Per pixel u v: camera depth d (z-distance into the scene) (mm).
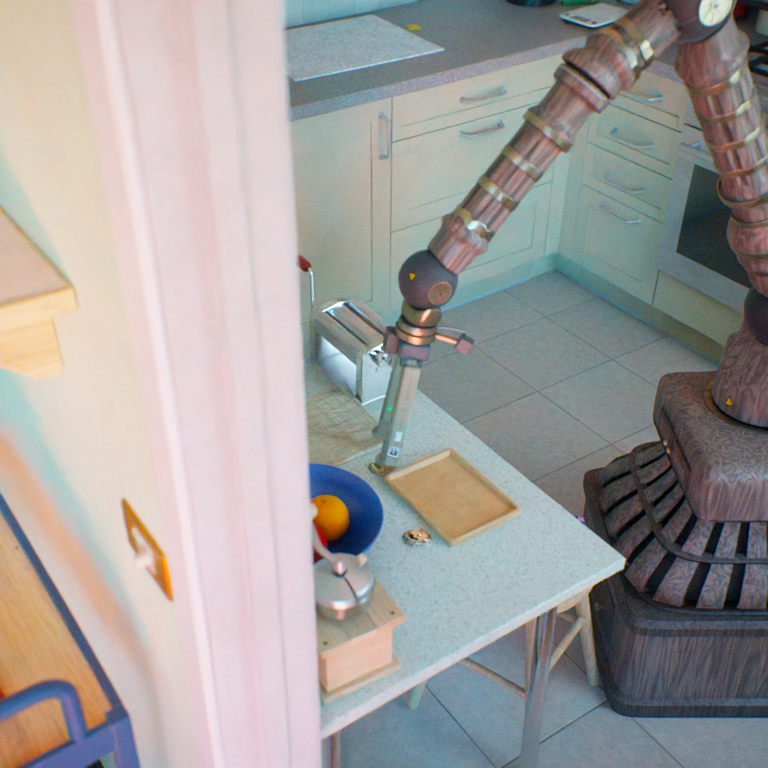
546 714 2307
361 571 1385
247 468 960
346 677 1423
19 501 1899
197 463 938
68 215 972
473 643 1507
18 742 1248
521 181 1548
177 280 828
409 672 1462
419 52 3174
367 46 3220
